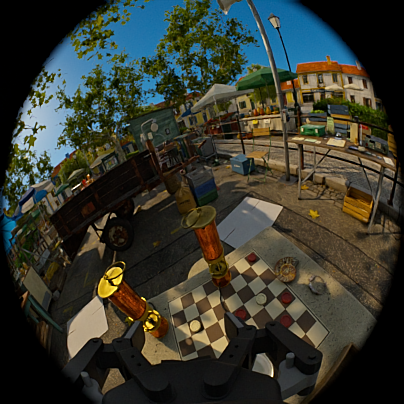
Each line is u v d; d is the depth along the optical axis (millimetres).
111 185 1721
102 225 3623
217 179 3263
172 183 3378
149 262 1838
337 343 180
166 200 3308
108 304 1404
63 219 1486
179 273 1547
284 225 1549
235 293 454
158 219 2714
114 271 315
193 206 2482
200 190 2649
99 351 55
